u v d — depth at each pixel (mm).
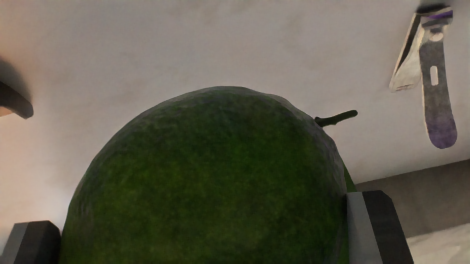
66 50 366
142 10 359
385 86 469
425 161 563
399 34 431
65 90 389
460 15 433
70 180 454
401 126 513
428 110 436
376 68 451
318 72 438
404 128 516
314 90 451
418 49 427
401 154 544
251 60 412
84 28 358
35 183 446
